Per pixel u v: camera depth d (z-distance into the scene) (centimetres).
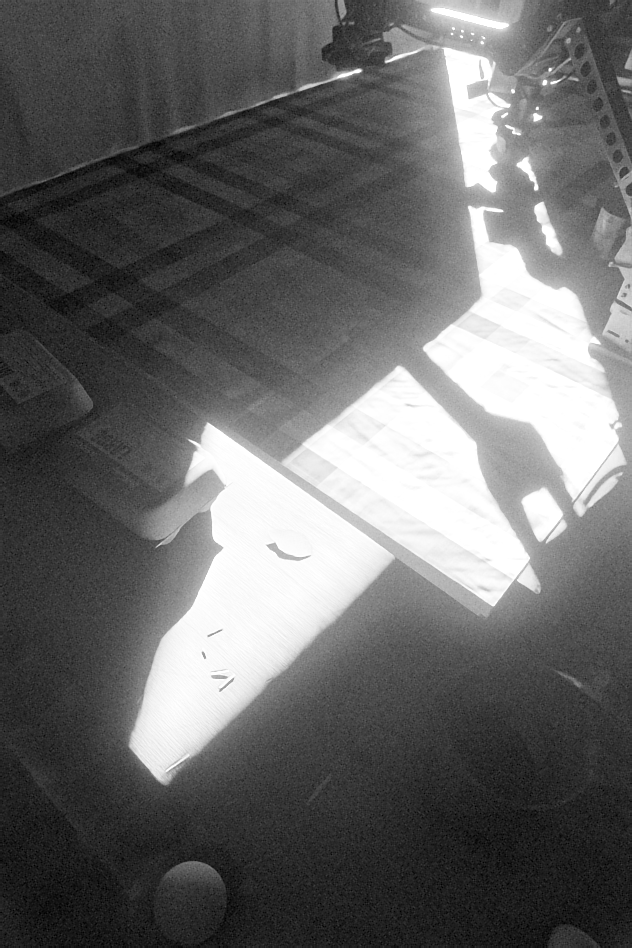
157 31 139.7
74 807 42.8
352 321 104.9
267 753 47.3
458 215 131.4
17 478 64.8
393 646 53.4
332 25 178.4
